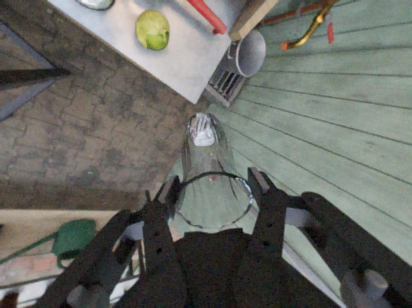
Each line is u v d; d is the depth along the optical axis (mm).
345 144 548
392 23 477
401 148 448
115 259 73
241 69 856
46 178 995
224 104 1057
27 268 1265
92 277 60
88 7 207
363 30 541
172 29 272
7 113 675
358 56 604
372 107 525
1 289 821
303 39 518
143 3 236
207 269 53
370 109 527
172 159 1455
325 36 642
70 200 1154
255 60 798
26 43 604
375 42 553
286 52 860
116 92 948
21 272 1255
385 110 498
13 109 678
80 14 210
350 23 544
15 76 389
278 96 827
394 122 475
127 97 992
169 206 102
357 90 571
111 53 843
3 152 826
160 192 113
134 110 1055
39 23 671
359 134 528
